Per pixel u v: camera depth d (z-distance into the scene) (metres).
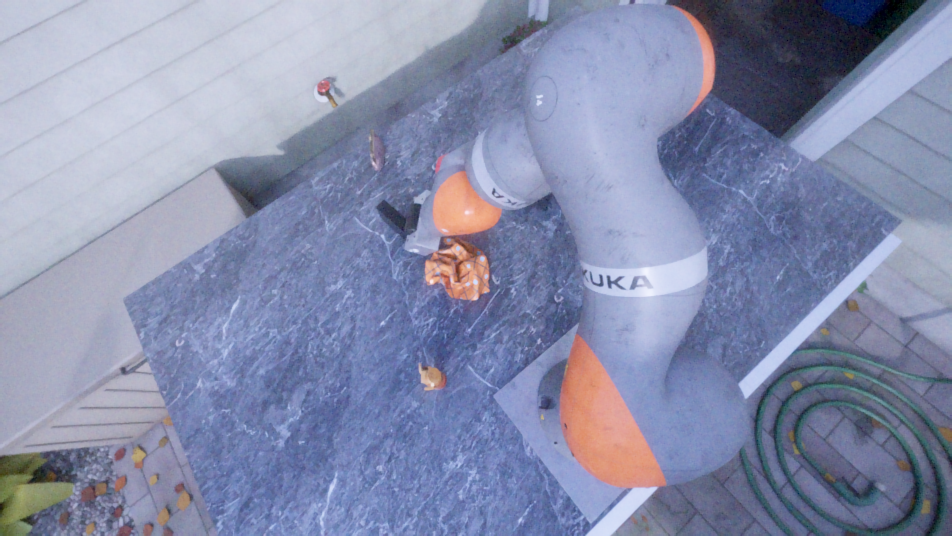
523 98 0.360
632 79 0.302
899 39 1.257
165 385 0.933
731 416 0.421
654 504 1.450
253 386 0.915
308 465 0.839
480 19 1.960
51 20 1.006
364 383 0.897
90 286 1.379
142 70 1.205
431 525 0.778
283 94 1.567
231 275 1.035
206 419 0.894
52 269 1.420
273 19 1.343
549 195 0.990
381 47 1.707
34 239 1.362
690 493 1.454
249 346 0.954
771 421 1.524
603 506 0.760
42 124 1.144
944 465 1.425
